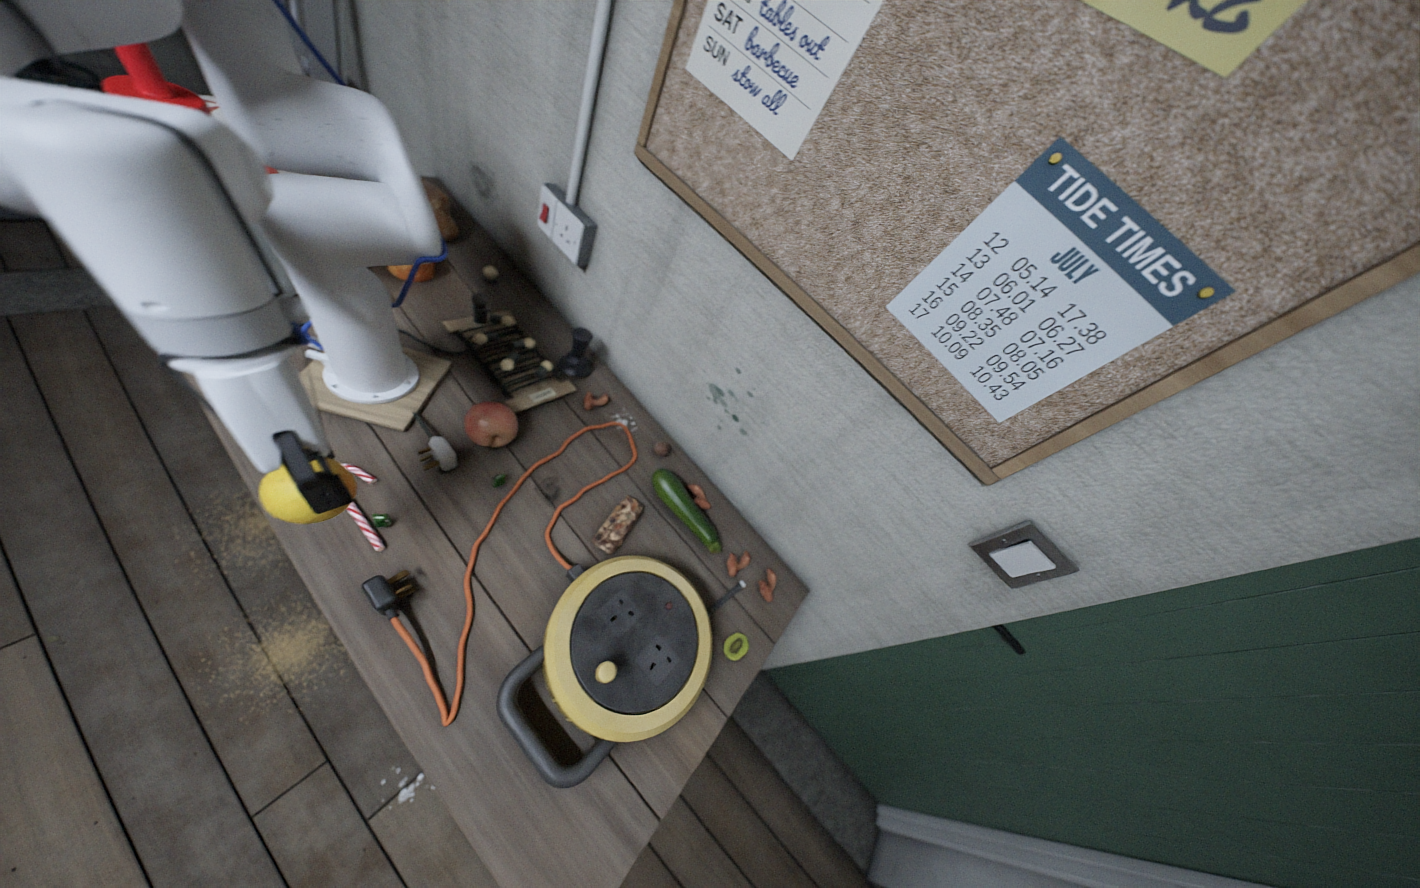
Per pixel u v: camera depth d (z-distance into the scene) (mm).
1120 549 412
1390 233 232
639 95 539
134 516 942
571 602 489
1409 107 212
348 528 481
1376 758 493
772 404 634
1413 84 208
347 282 434
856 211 428
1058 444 397
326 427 536
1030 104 310
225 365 254
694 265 610
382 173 431
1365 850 541
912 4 326
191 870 703
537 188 767
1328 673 491
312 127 374
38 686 737
